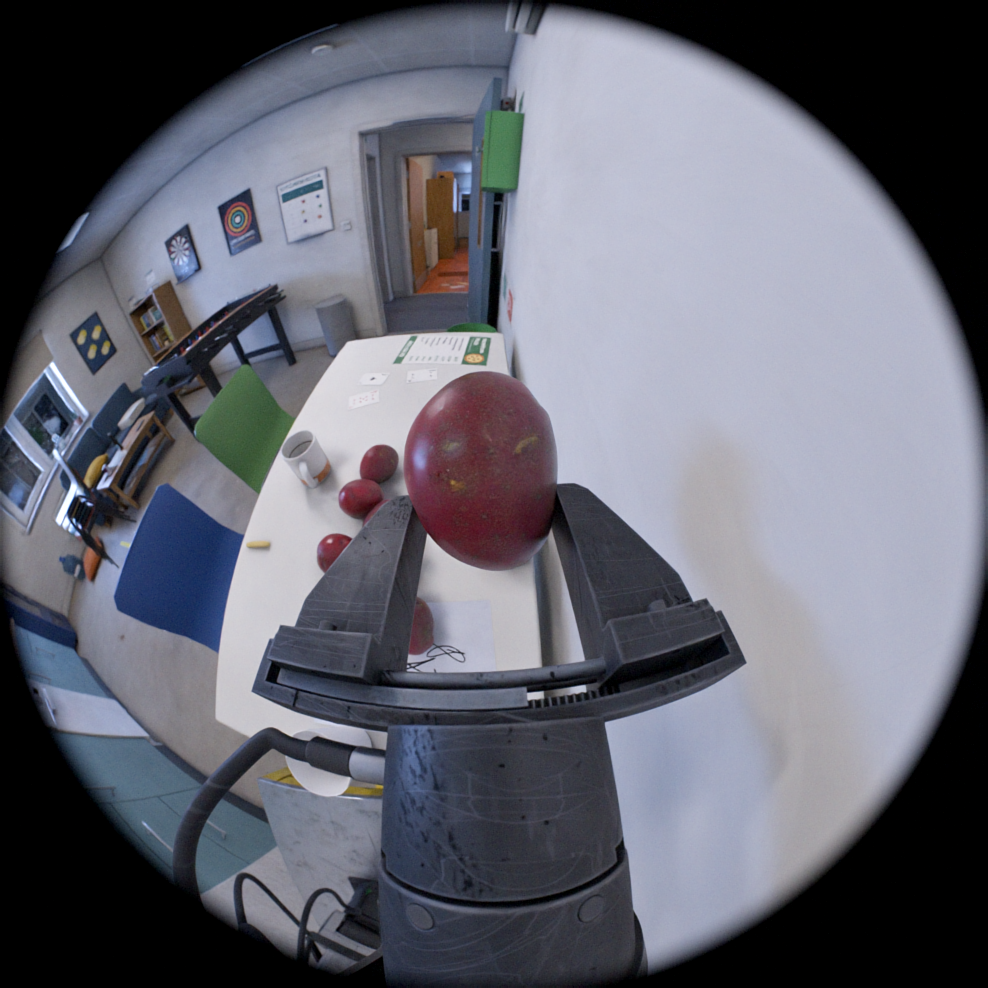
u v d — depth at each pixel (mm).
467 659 367
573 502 112
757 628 87
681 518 160
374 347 829
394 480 530
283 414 940
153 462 1418
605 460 280
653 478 194
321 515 478
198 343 916
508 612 410
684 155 55
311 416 629
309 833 154
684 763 102
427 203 3639
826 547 55
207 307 1452
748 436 101
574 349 346
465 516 94
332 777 195
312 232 1286
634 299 184
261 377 2039
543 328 503
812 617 57
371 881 115
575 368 350
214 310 1522
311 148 604
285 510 477
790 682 57
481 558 106
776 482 85
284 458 430
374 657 63
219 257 1083
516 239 739
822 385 52
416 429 99
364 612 76
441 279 3660
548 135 233
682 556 157
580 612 89
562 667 65
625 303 200
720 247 79
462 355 795
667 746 125
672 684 51
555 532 127
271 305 1525
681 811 79
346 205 1172
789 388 70
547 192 335
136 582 291
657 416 183
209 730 566
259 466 800
